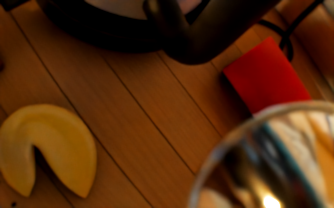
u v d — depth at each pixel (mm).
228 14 114
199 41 134
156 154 209
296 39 344
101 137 195
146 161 204
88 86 202
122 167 195
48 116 156
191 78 246
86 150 166
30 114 152
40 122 151
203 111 240
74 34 204
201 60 146
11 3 152
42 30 198
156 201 197
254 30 308
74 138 161
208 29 126
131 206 188
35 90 183
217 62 265
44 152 145
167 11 169
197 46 137
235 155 53
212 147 233
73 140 160
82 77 202
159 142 213
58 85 192
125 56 224
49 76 191
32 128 144
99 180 185
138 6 186
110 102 206
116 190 187
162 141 215
